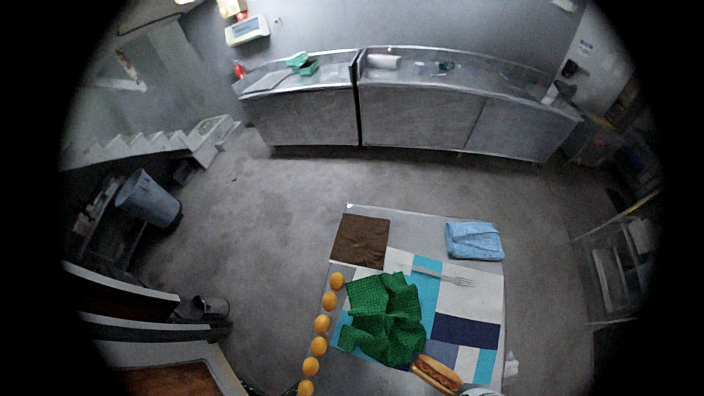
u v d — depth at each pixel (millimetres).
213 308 1020
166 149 1609
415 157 2009
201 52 1591
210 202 1902
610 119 1597
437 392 299
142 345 191
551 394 504
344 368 362
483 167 1842
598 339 573
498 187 1665
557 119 1148
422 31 1375
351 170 1971
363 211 633
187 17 1117
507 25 1052
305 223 1628
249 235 1597
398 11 1247
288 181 1963
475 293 435
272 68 1875
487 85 1225
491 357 323
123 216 1398
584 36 694
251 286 1309
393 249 541
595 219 1235
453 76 1331
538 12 796
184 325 377
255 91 1534
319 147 2268
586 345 608
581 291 896
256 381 864
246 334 1077
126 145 1058
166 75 1728
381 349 373
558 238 1238
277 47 1658
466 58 1479
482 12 1043
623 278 616
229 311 1175
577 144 1413
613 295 599
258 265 1416
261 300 1240
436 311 424
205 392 245
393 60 1390
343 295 477
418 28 1357
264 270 1388
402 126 1678
